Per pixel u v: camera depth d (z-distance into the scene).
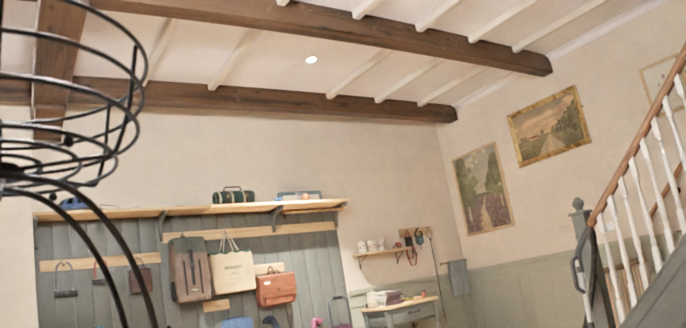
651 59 3.835
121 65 0.323
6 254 3.156
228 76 4.026
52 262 3.390
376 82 4.676
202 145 4.310
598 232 4.265
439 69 4.605
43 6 2.241
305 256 4.533
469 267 5.537
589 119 4.325
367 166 5.229
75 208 3.373
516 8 3.603
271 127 4.737
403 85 4.700
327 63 4.111
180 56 3.558
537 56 4.531
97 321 3.451
